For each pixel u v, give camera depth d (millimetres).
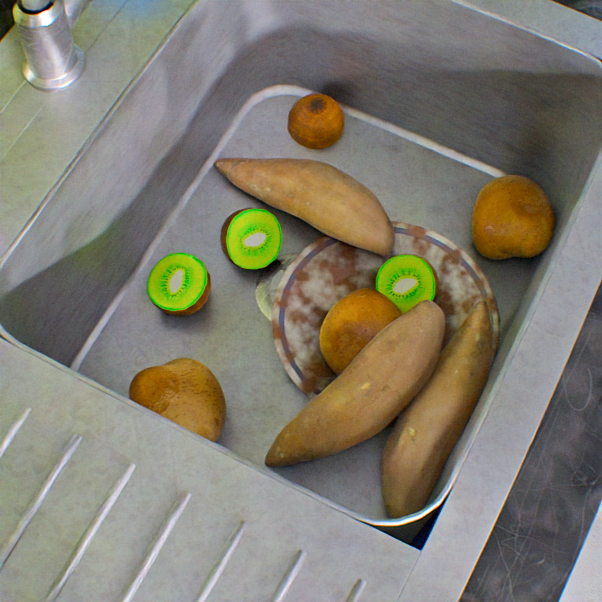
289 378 931
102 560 666
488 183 976
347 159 1036
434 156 1039
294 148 1042
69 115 826
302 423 851
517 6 882
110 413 712
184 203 1012
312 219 949
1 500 683
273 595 654
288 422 912
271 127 1054
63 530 674
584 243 774
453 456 804
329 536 674
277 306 939
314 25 991
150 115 887
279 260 983
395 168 1032
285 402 921
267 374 933
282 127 1054
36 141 814
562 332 741
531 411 714
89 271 898
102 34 865
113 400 716
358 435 839
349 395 833
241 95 1047
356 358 847
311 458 860
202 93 963
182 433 706
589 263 767
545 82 906
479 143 1011
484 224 948
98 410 713
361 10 945
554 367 729
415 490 838
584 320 749
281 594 653
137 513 680
